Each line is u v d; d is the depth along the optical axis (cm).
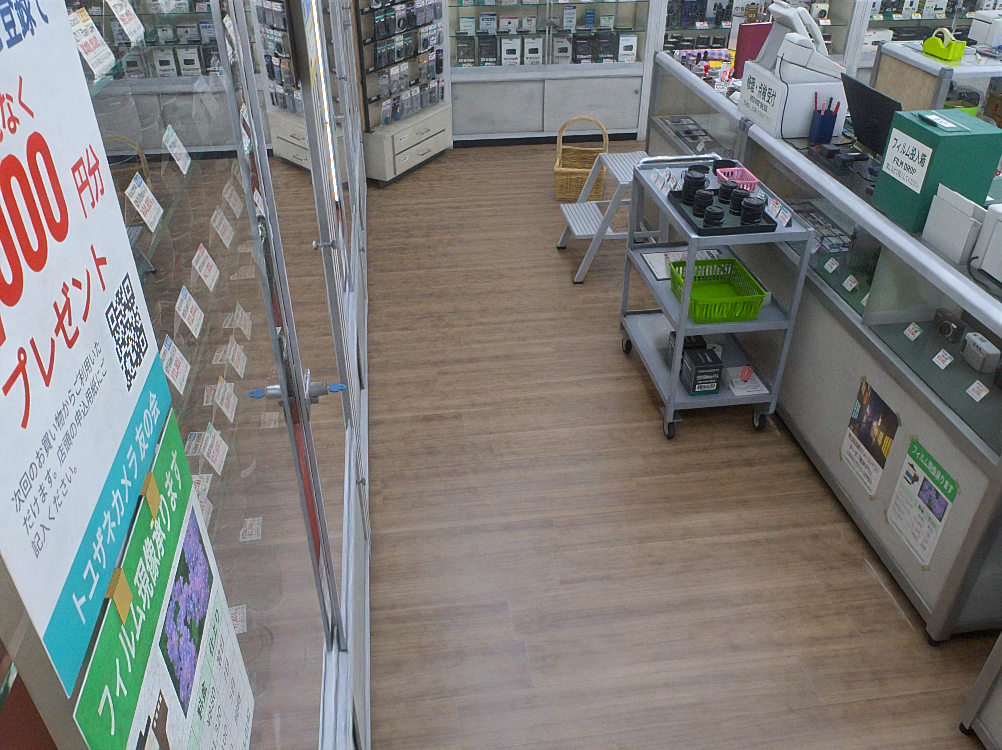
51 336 33.6
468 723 203.4
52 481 32.6
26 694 46.3
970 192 219.4
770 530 259.1
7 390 29.5
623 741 199.4
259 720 111.3
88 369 37.2
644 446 294.2
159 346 92.2
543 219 464.2
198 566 53.1
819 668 216.6
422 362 340.4
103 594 37.0
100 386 38.5
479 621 229.5
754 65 305.2
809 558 249.2
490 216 467.8
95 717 35.0
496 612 232.1
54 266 34.4
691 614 231.5
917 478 222.9
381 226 456.2
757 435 299.5
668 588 239.4
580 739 199.8
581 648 222.0
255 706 110.2
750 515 264.8
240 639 114.2
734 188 273.9
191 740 48.6
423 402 316.8
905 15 574.6
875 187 238.8
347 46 445.7
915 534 225.7
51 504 32.4
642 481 278.5
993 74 380.5
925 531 221.2
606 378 330.5
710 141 388.8
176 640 47.2
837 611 232.4
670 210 269.2
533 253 427.3
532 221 461.9
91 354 37.7
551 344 352.2
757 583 241.0
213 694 54.4
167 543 47.0
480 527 260.3
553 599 236.0
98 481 37.4
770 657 219.5
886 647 222.2
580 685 212.4
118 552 39.2
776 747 198.1
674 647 222.2
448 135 546.9
